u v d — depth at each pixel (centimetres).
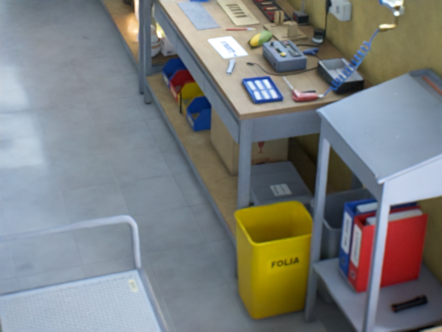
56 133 520.0
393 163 301.4
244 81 390.3
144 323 273.0
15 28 655.4
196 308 387.4
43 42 633.9
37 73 589.7
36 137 515.6
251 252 365.5
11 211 450.0
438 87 336.7
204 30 440.7
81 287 287.8
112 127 527.1
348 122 327.3
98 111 544.3
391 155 305.2
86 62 605.6
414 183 301.0
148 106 550.8
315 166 454.7
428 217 360.9
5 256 417.7
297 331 375.5
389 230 341.6
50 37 641.8
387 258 347.4
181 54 456.1
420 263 354.8
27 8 690.1
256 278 370.2
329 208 395.9
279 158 449.7
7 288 397.6
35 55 614.4
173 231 436.8
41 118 535.7
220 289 398.8
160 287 399.5
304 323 379.9
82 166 488.5
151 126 528.7
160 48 576.5
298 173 432.7
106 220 293.3
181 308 387.3
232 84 388.7
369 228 337.6
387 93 336.8
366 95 339.1
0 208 452.2
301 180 426.9
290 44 410.7
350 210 345.9
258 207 384.3
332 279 357.4
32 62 604.5
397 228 342.6
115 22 618.7
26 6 693.7
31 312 277.0
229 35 435.7
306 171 450.4
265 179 427.3
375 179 297.6
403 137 311.9
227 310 386.5
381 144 311.7
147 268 411.2
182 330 375.1
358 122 325.8
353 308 342.2
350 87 382.4
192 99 496.3
